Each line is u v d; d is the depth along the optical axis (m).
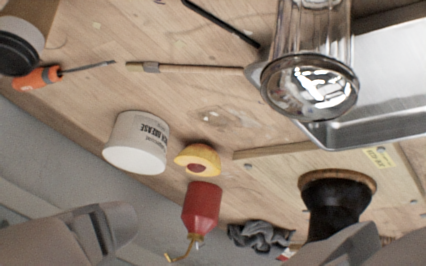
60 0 0.498
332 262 0.110
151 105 0.676
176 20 0.501
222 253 1.198
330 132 0.632
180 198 1.022
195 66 0.566
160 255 1.011
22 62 0.424
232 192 0.932
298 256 0.125
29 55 0.417
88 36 0.552
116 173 0.948
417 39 0.450
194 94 0.629
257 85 0.521
